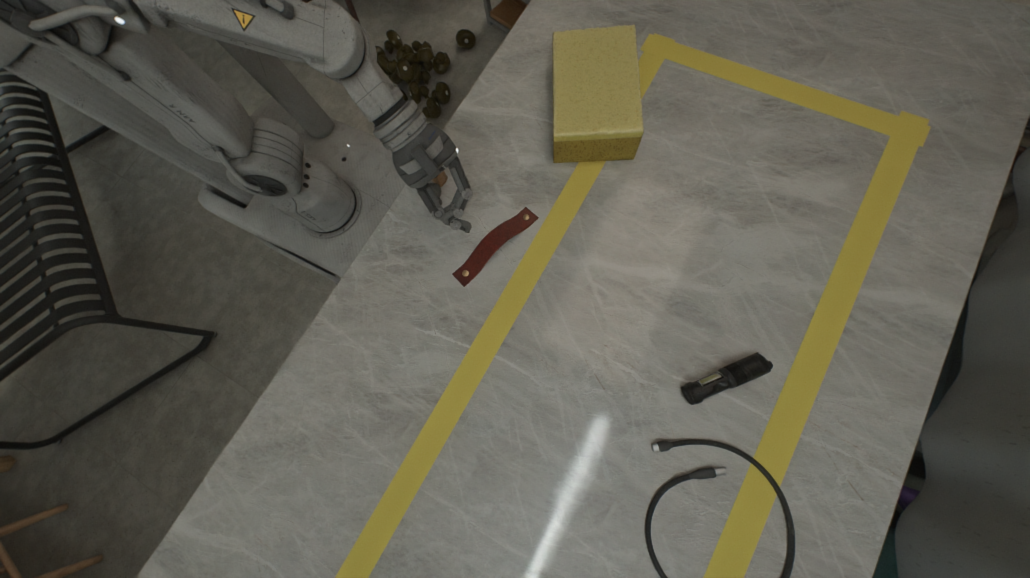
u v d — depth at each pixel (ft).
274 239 2.173
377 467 1.548
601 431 1.491
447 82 5.209
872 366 1.449
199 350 4.446
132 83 1.136
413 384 1.621
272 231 2.154
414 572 1.434
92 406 4.512
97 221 5.227
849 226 1.596
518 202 1.794
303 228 2.116
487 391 1.579
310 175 1.813
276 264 4.749
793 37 1.867
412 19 5.582
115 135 5.609
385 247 1.808
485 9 5.184
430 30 5.489
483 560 1.419
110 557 4.035
